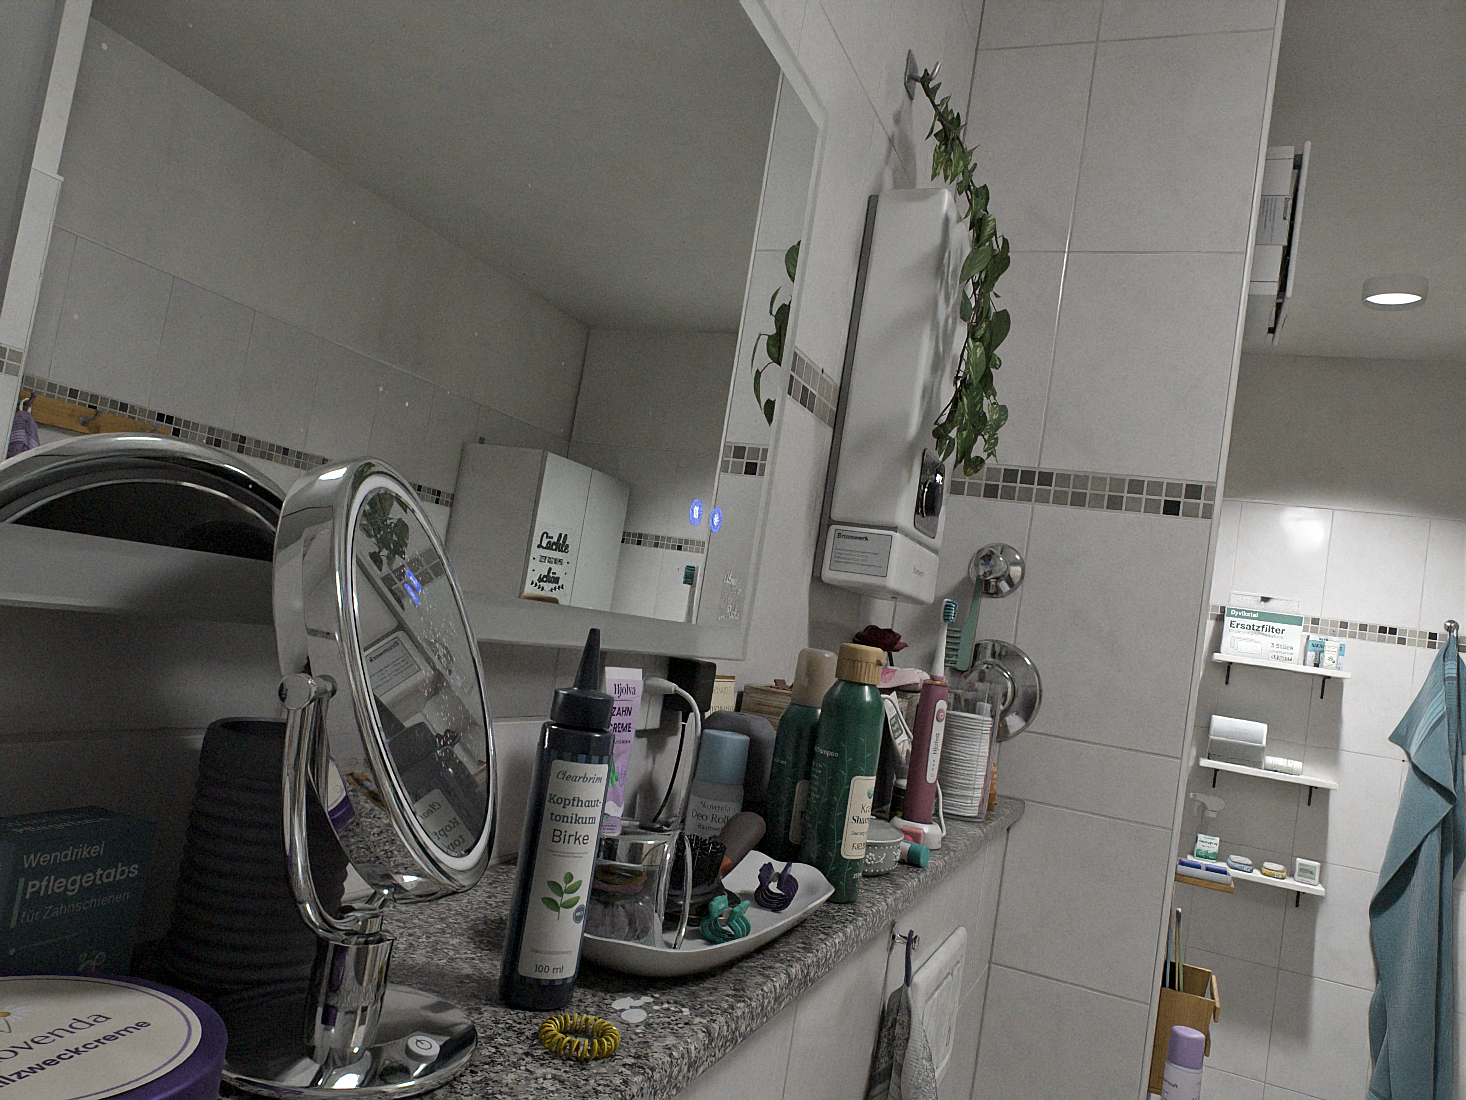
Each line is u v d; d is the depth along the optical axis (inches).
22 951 14.29
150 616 18.06
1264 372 132.73
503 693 27.86
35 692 16.39
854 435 49.20
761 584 43.86
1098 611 59.95
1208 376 59.23
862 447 48.98
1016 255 64.24
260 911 17.41
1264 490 131.10
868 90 48.86
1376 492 126.43
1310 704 126.06
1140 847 57.64
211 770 17.72
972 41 65.69
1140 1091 56.20
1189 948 127.79
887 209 49.94
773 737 34.46
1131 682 58.83
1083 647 60.02
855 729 29.95
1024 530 62.07
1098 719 59.25
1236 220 59.67
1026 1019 58.79
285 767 12.67
